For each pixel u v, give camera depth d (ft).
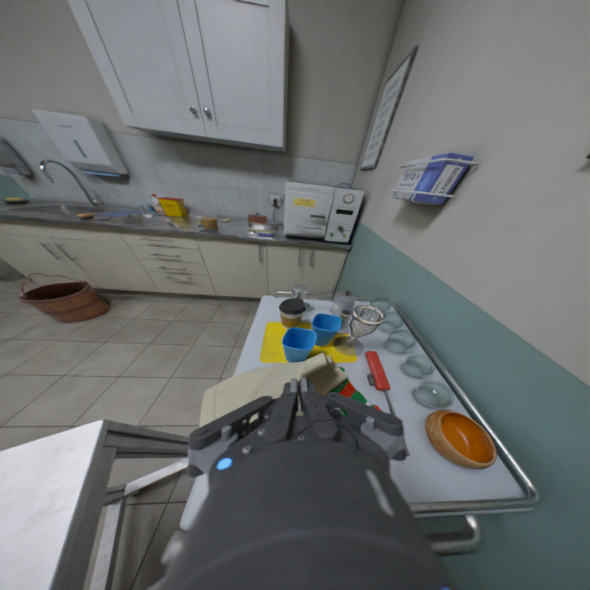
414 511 0.702
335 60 3.323
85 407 3.132
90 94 3.586
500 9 1.324
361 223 3.826
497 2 1.353
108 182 4.706
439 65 1.917
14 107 3.701
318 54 3.271
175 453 1.562
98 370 3.699
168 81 3.020
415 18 2.502
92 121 3.674
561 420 0.834
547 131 0.993
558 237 0.909
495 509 0.734
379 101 3.522
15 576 0.530
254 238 4.057
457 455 0.830
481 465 0.802
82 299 4.506
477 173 1.371
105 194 4.918
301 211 3.686
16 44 3.143
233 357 4.285
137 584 1.865
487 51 1.392
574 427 0.796
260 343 1.454
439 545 0.808
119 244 4.242
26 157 4.293
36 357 3.799
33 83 3.470
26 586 0.520
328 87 3.566
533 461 0.911
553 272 0.914
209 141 4.029
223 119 3.370
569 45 0.941
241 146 4.197
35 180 4.647
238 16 2.585
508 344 1.064
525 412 0.959
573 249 0.856
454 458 0.841
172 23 2.606
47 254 4.416
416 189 1.681
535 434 0.914
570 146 0.900
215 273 4.957
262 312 1.790
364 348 1.522
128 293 5.764
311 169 4.562
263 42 2.750
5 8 2.891
